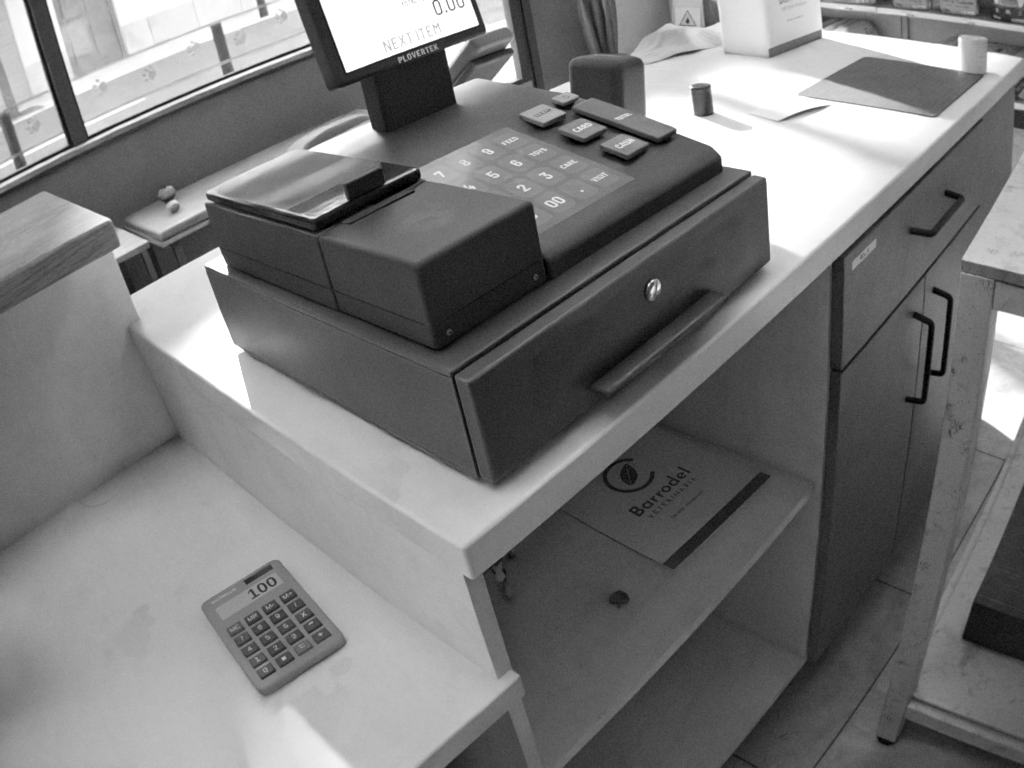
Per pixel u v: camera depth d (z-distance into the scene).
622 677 0.948
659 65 1.644
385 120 0.882
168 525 0.968
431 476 0.683
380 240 0.638
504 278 0.655
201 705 0.730
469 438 0.639
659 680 1.399
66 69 2.782
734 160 1.143
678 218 0.756
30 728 0.715
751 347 1.121
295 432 0.768
